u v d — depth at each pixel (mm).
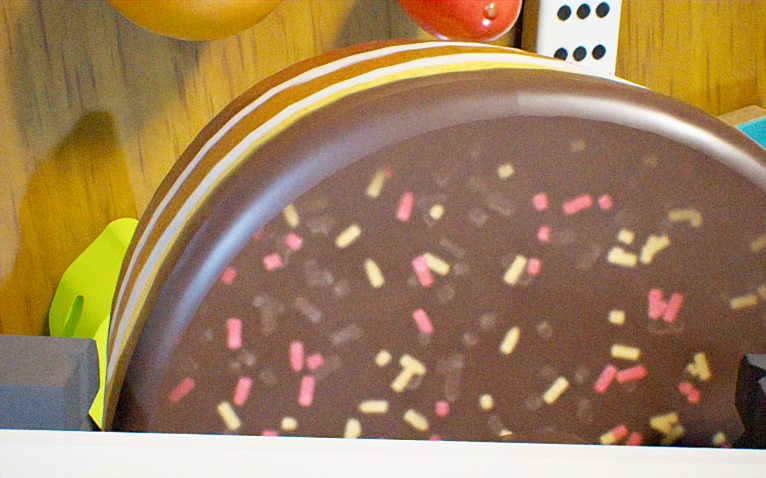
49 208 478
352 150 178
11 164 470
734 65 550
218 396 180
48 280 486
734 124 546
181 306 178
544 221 181
